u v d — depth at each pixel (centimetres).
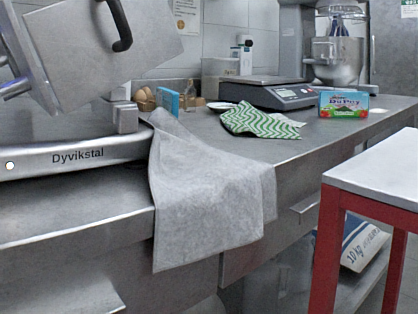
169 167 43.9
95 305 27.3
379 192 37.0
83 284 27.5
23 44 32.1
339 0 123.6
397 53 223.9
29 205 29.9
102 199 33.2
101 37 37.2
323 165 58.4
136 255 31.6
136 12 40.4
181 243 33.3
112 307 27.3
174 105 76.4
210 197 36.4
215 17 136.4
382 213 36.4
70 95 34.4
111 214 29.9
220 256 40.9
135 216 30.6
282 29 146.4
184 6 125.4
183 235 33.5
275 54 163.5
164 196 33.8
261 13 157.0
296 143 58.2
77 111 54.9
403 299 99.9
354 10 125.7
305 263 105.5
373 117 81.8
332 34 198.4
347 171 44.8
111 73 37.8
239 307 84.2
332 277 41.3
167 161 45.4
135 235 30.4
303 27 140.9
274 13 164.2
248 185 40.4
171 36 43.8
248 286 94.1
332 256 41.2
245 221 38.7
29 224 26.3
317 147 55.2
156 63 42.0
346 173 44.0
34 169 33.3
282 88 97.5
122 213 30.3
